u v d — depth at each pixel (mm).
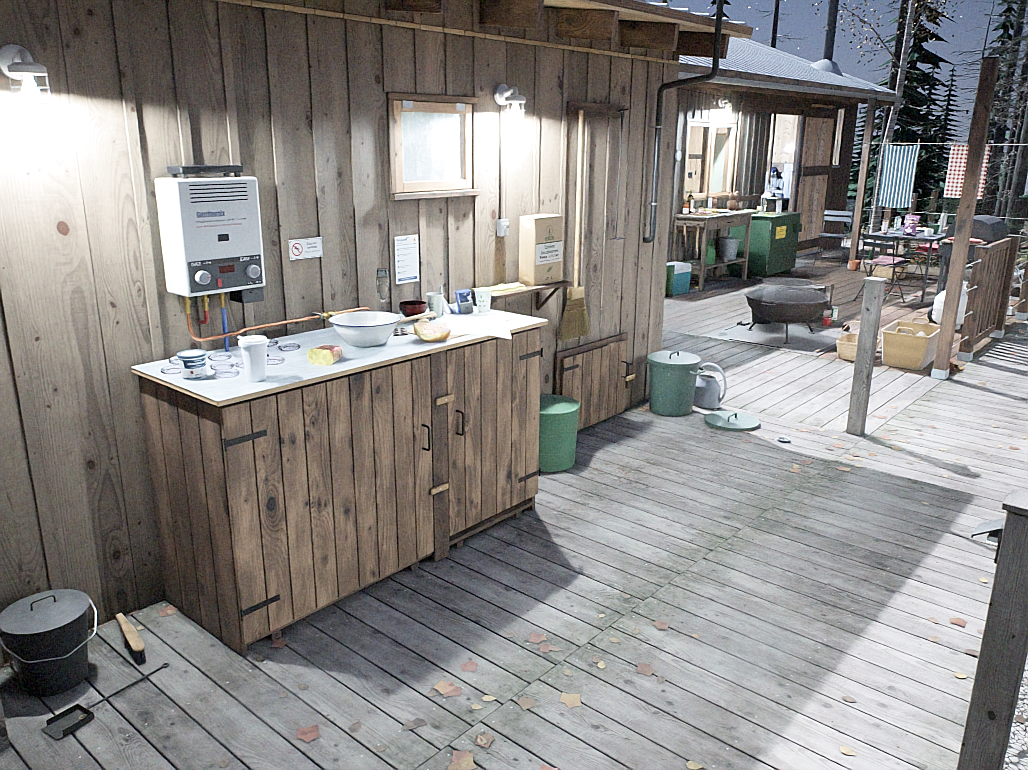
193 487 2859
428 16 3660
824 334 7740
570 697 2682
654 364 5365
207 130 2997
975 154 5868
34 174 2600
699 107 9891
